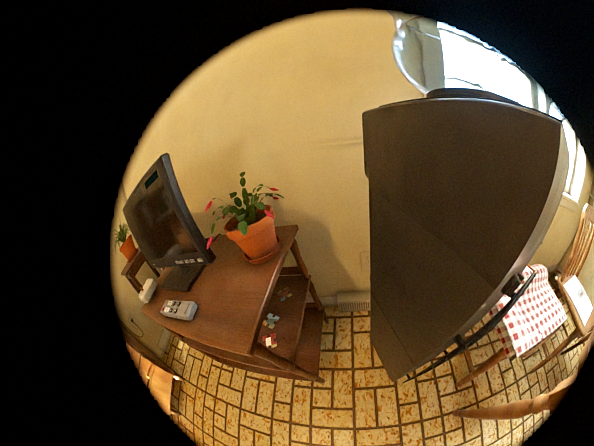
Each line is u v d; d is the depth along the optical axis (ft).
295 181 1.620
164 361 1.645
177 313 0.732
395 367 1.602
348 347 2.596
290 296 1.854
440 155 0.391
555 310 1.083
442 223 0.488
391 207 0.759
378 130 0.611
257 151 1.333
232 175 1.456
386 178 0.709
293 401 1.865
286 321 1.609
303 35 0.490
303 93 1.002
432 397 1.827
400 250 0.810
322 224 2.020
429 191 0.493
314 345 2.185
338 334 2.785
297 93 0.992
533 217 0.212
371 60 0.795
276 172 1.525
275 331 1.515
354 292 2.989
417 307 0.807
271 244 1.216
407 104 0.397
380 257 1.093
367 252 2.356
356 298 2.888
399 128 0.491
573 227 1.973
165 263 0.961
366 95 1.063
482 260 0.378
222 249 1.406
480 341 2.368
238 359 1.236
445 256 0.521
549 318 1.056
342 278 2.745
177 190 0.609
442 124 0.330
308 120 1.200
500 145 0.220
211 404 1.438
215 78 0.561
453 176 0.382
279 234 1.513
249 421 1.440
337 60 0.785
